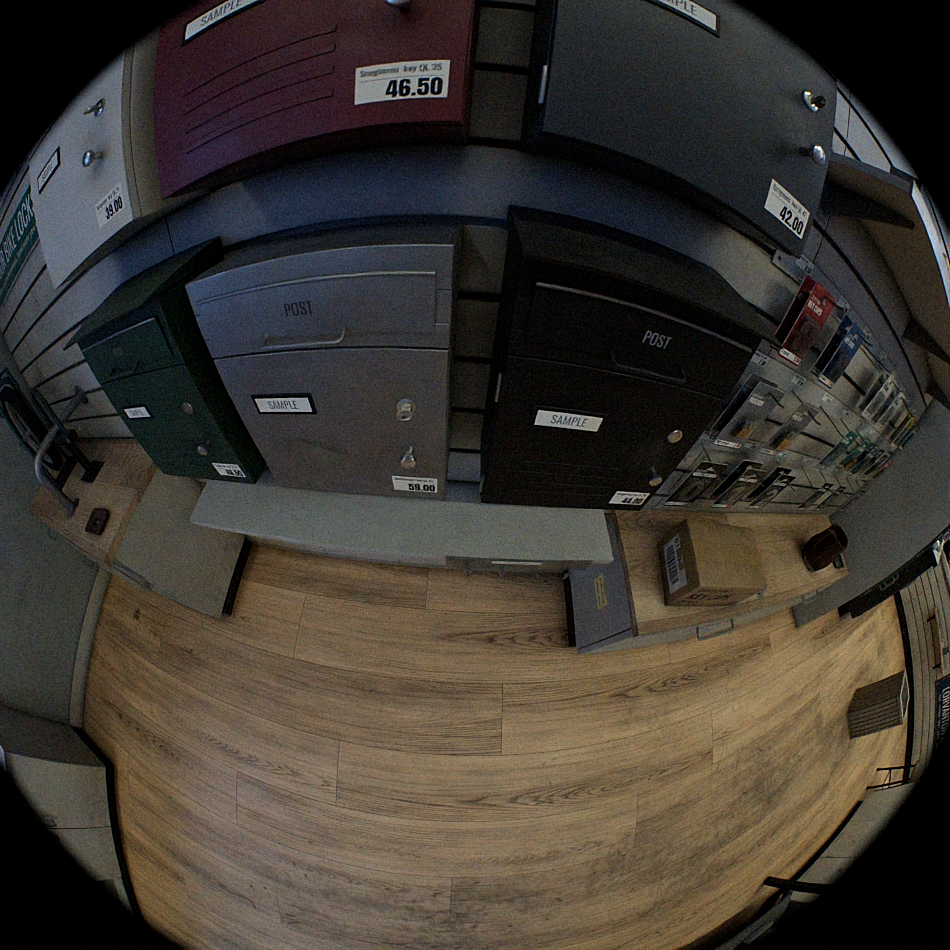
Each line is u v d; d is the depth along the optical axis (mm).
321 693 787
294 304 232
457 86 95
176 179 102
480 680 868
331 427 366
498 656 919
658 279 194
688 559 540
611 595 706
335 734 711
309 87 79
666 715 761
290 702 748
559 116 109
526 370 296
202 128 73
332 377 306
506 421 352
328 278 214
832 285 191
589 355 275
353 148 192
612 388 303
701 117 72
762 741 586
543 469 417
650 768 642
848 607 805
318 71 68
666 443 362
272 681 778
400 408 339
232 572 904
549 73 80
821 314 206
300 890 276
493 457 402
